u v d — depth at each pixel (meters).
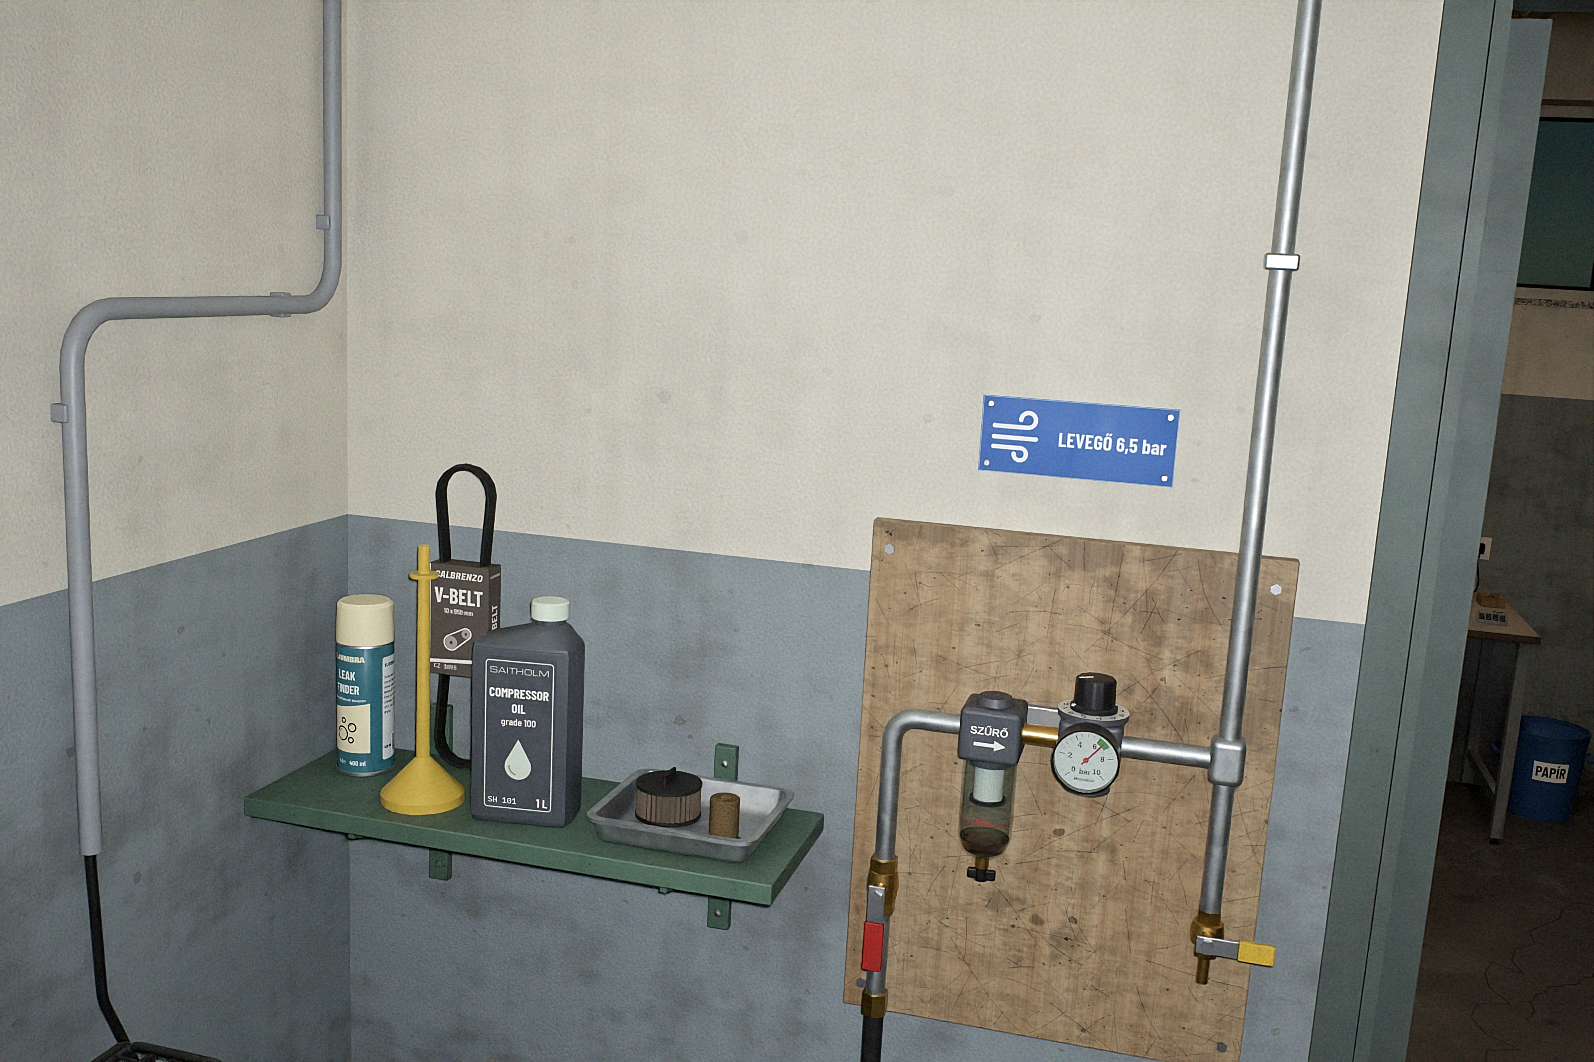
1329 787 1.482
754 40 1.510
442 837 1.511
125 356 1.343
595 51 1.557
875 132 1.493
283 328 1.572
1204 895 1.466
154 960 1.468
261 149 1.504
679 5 1.525
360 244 1.667
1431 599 1.426
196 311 1.398
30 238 1.220
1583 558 5.334
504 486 1.670
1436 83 1.350
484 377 1.654
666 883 1.451
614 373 1.612
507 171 1.606
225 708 1.540
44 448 1.259
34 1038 1.316
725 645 1.630
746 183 1.537
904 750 1.576
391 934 1.812
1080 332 1.472
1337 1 1.361
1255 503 1.391
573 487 1.647
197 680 1.491
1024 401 1.496
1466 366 1.461
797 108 1.510
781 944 1.673
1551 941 4.219
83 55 1.256
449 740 1.733
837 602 1.587
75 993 1.362
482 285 1.636
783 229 1.535
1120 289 1.455
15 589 1.243
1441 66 1.347
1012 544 1.508
